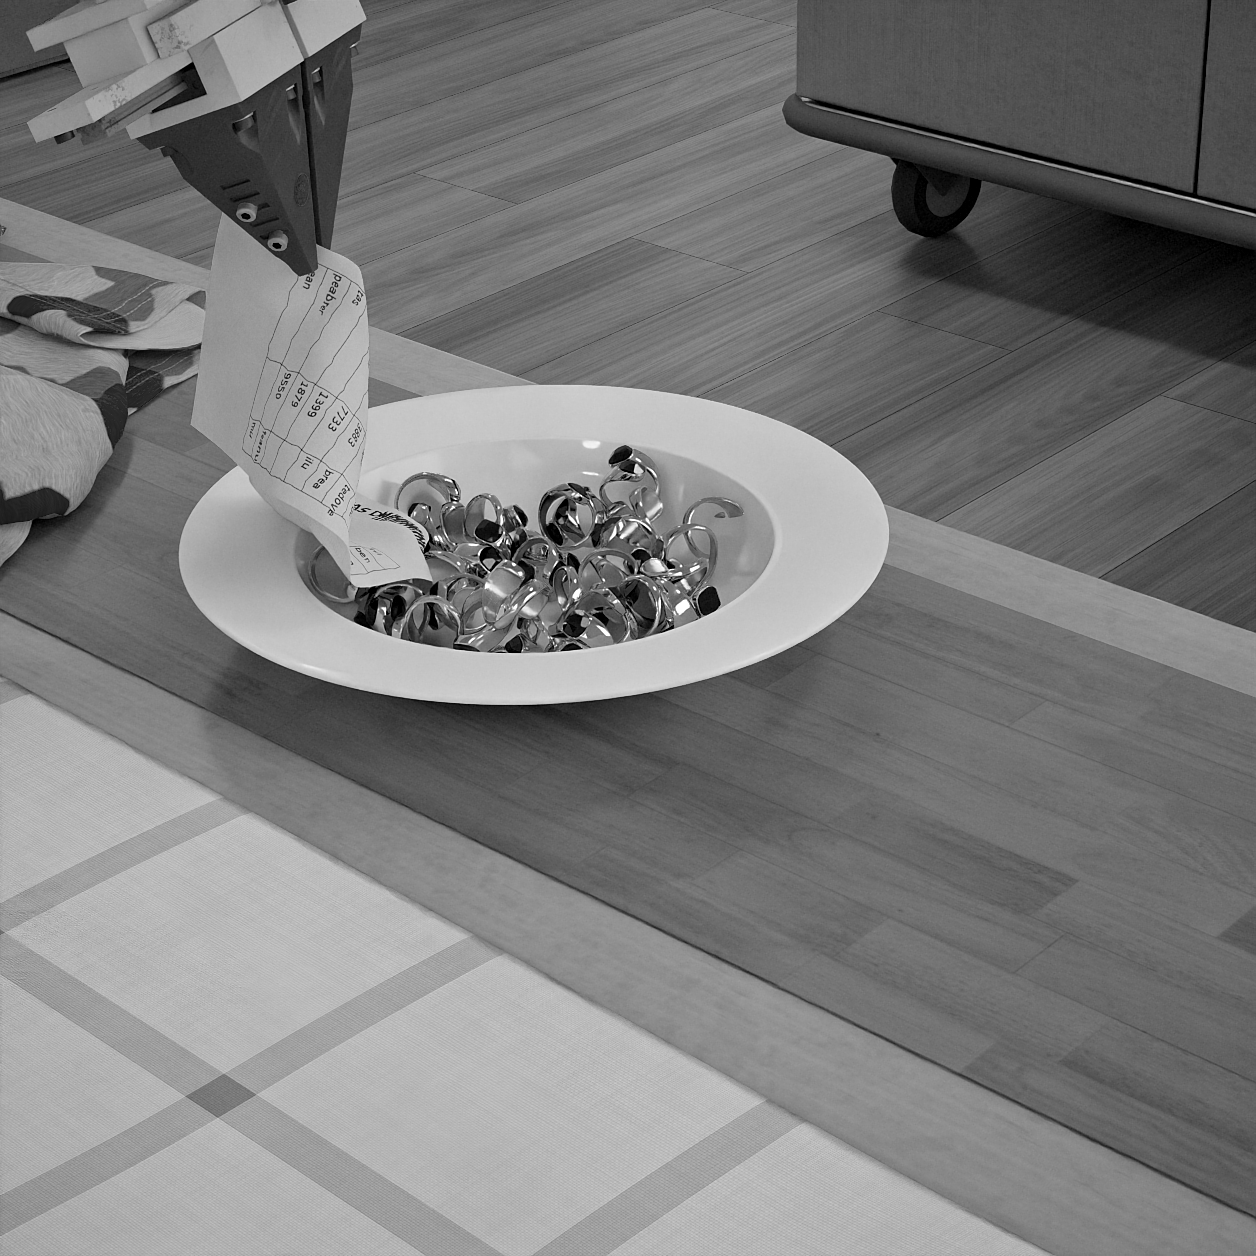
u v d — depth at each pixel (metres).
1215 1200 0.698
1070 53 2.972
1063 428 2.876
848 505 0.955
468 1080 0.736
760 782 0.870
